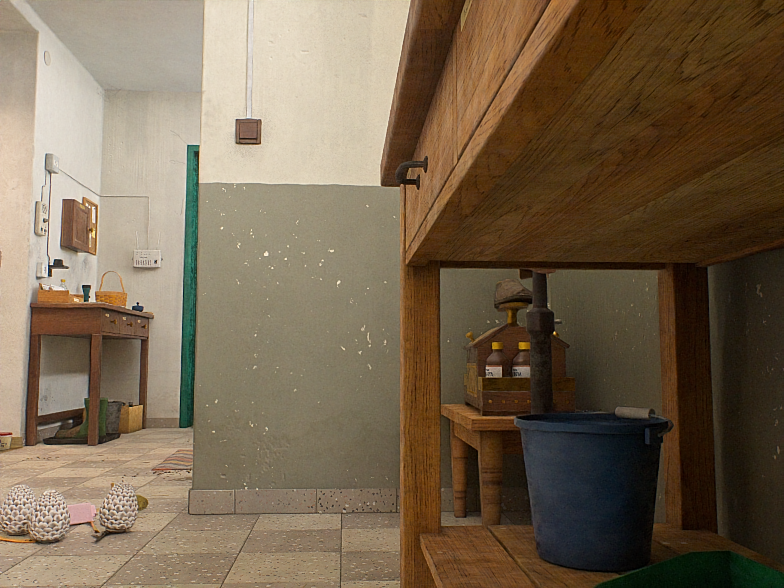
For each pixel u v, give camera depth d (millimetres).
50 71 4466
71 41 4611
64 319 4205
